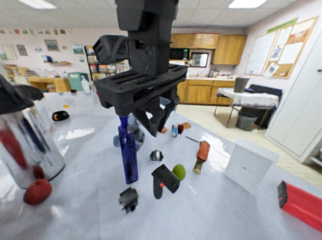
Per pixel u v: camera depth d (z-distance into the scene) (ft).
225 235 0.976
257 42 8.774
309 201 1.092
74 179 1.419
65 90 12.524
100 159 1.733
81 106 3.976
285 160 4.986
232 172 1.430
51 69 13.528
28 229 0.978
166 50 0.411
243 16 8.185
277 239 0.961
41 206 1.139
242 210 1.153
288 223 1.065
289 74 6.346
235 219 1.082
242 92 7.037
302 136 4.814
